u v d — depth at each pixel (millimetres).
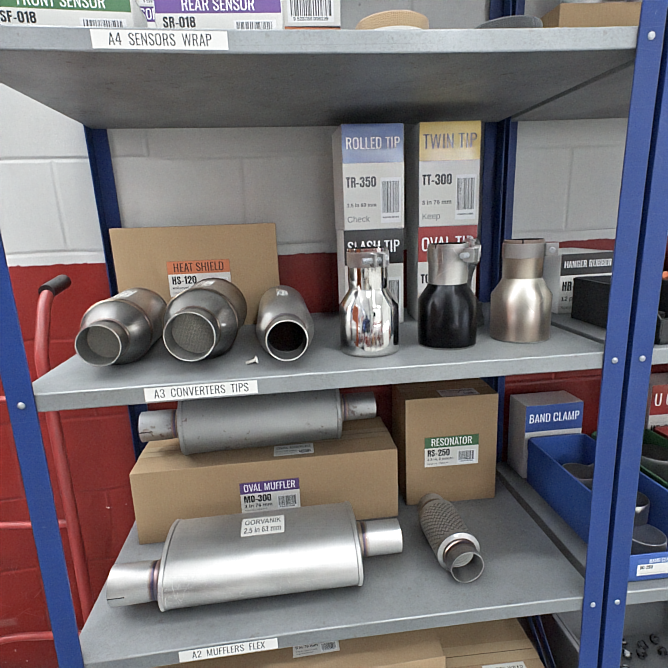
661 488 999
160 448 1140
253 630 834
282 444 1134
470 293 813
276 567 857
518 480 1262
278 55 626
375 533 943
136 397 700
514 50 653
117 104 847
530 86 836
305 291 1196
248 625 845
